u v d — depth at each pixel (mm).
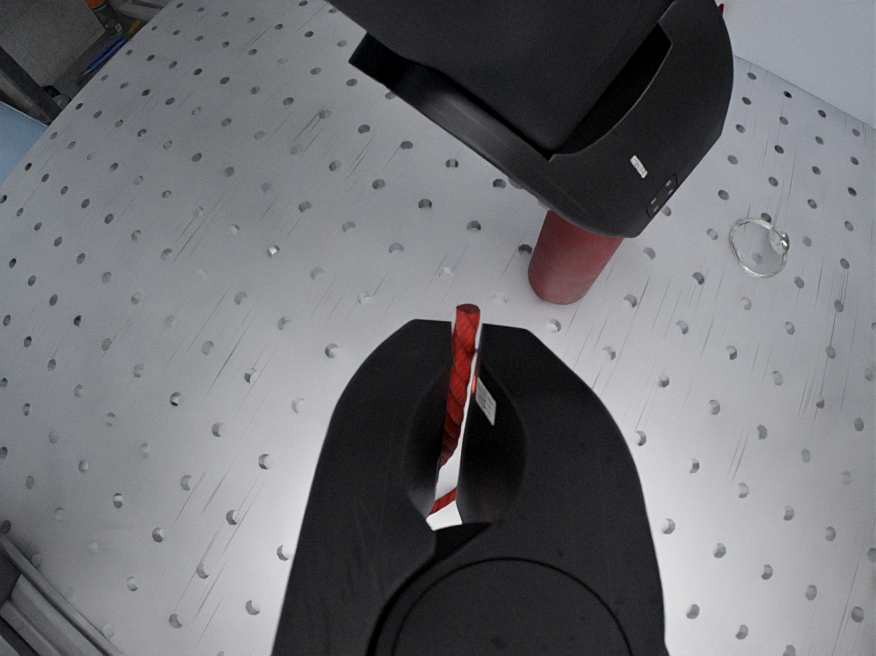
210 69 491
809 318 368
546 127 112
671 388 354
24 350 385
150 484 343
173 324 400
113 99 489
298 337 379
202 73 490
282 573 320
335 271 397
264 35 506
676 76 121
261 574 320
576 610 66
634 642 62
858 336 360
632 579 70
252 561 323
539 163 125
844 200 408
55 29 1214
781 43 429
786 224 399
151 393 367
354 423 95
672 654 288
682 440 341
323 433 353
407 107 454
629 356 364
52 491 340
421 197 418
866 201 407
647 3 99
